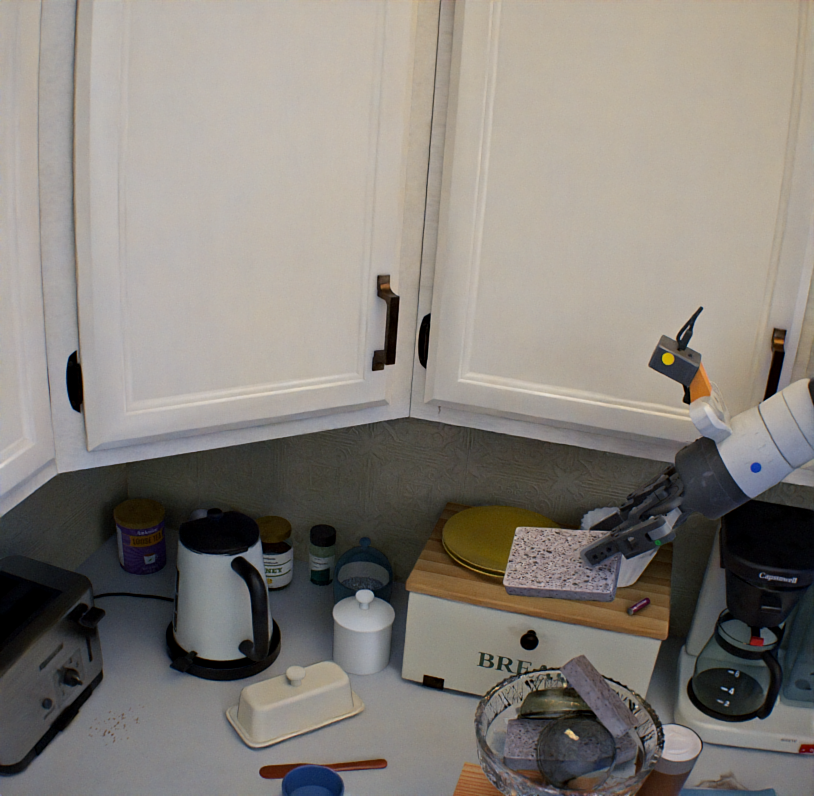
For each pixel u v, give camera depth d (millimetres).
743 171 922
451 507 1495
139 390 955
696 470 814
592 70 932
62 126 827
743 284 966
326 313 1029
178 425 984
